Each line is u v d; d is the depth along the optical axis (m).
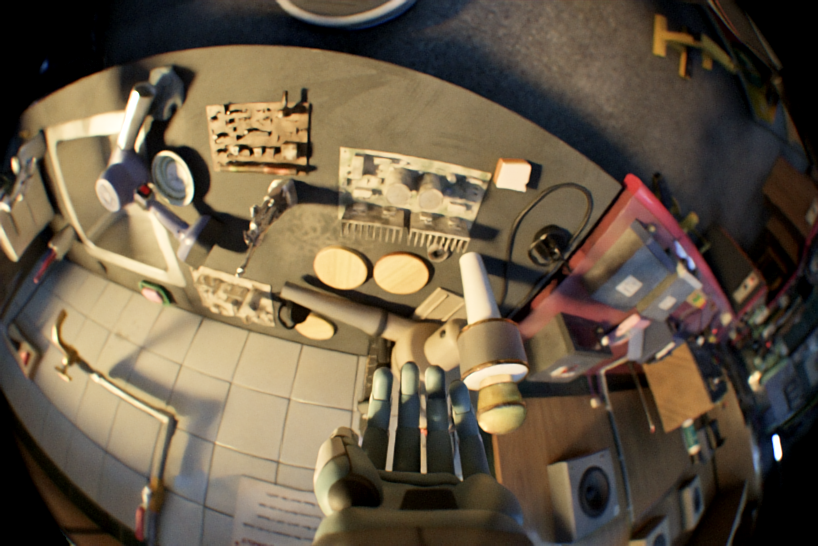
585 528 0.358
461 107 0.240
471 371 0.254
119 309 0.412
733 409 0.675
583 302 0.511
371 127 0.258
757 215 0.918
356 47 0.715
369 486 0.065
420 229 0.313
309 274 0.430
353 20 0.486
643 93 0.691
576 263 0.432
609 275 0.385
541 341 0.570
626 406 0.788
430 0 0.571
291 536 0.299
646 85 0.653
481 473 0.101
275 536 0.286
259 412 0.457
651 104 0.717
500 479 0.499
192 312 0.534
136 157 0.196
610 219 0.359
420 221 0.324
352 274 0.416
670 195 1.077
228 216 0.332
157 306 0.486
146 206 0.231
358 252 0.395
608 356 0.507
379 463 0.121
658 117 0.753
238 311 0.472
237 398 0.455
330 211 0.340
